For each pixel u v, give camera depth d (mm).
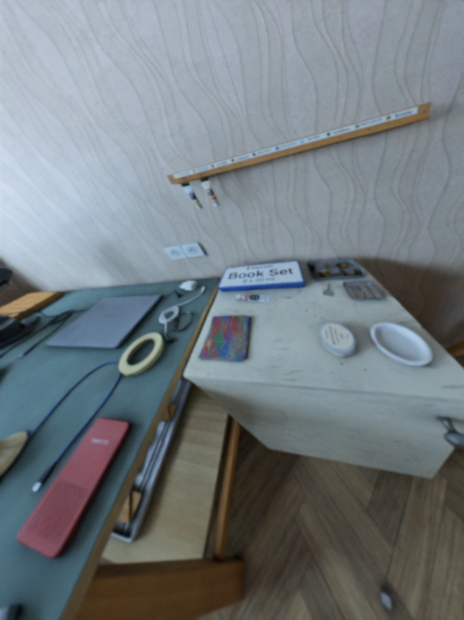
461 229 481
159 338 451
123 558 404
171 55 379
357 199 480
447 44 314
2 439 325
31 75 440
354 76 354
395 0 297
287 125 415
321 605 379
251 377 300
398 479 499
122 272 815
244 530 480
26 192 646
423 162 413
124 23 364
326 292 446
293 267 550
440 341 735
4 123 518
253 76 377
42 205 668
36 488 251
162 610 260
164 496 474
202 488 472
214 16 339
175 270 751
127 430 287
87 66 413
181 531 420
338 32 326
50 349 527
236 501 526
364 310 373
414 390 238
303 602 385
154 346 448
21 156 569
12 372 475
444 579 376
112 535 436
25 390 412
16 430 334
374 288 421
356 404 283
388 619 355
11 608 172
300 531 461
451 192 437
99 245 740
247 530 479
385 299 387
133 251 728
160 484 496
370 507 470
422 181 434
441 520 433
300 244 586
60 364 463
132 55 389
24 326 666
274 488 532
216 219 583
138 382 368
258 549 451
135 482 508
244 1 323
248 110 411
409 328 317
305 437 436
